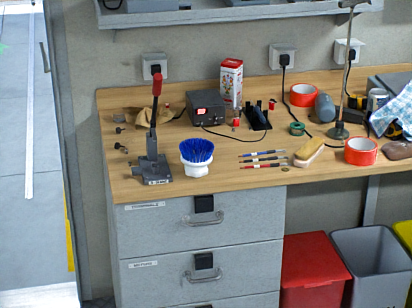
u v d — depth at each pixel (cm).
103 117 251.0
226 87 253.1
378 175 294.5
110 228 259.0
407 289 261.6
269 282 239.7
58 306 295.6
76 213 277.0
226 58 253.8
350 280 258.0
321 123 247.8
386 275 255.0
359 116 245.4
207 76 260.7
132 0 220.3
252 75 264.5
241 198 219.8
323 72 268.6
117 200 207.4
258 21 254.3
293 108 258.1
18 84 493.7
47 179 384.1
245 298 240.9
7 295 301.2
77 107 255.6
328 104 245.3
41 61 530.6
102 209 279.4
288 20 256.6
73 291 303.7
